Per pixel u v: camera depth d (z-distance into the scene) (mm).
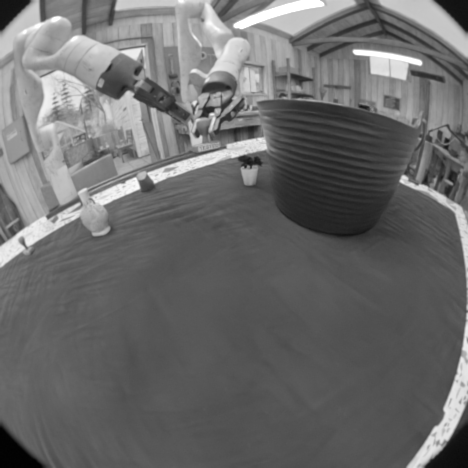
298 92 2586
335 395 119
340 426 88
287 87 2527
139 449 73
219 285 258
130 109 3677
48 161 425
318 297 224
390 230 313
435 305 157
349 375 133
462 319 109
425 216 339
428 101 303
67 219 480
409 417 55
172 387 144
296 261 281
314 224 318
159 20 1129
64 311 209
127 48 1199
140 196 532
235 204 437
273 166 335
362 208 255
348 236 314
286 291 239
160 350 180
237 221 380
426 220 325
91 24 678
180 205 456
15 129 753
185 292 250
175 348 183
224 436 100
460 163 752
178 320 215
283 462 67
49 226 460
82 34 699
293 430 98
